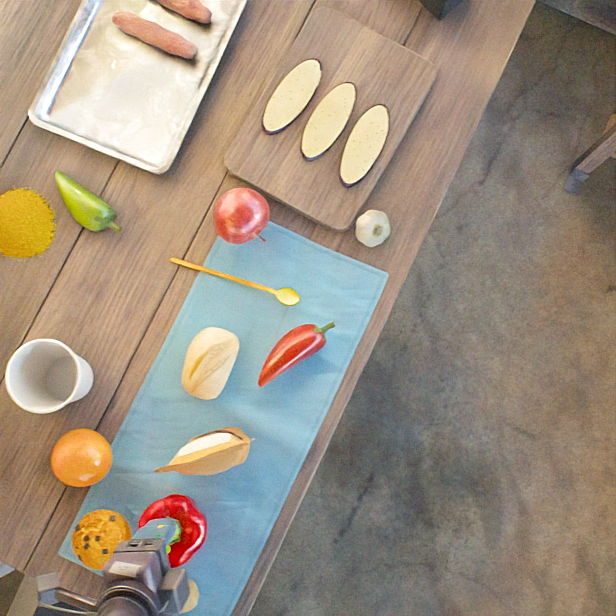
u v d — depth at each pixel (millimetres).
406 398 1779
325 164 1048
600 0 1804
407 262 1049
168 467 865
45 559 993
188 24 1088
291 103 1052
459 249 1828
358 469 1757
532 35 1902
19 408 1018
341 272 1046
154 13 1090
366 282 1044
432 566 1730
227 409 1014
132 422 1016
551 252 1829
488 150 1861
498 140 1865
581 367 1793
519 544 1738
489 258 1825
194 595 953
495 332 1802
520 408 1779
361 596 1719
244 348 1031
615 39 1902
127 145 1064
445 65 1088
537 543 1738
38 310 1037
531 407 1779
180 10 1072
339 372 1027
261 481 1007
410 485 1753
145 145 1064
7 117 1072
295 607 1715
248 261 1046
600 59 1895
